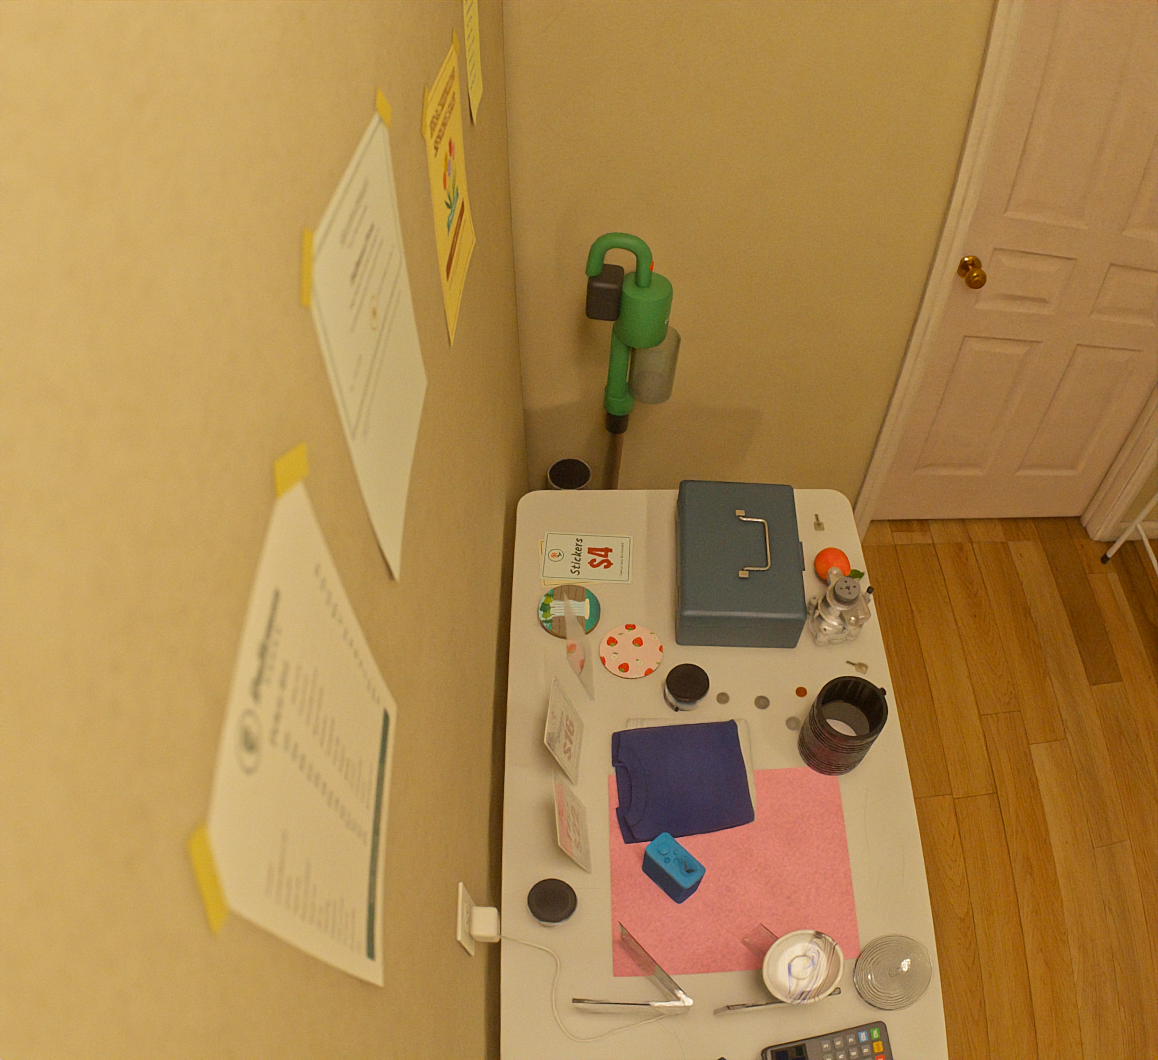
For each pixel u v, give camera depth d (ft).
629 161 4.961
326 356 1.486
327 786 1.414
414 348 2.296
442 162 2.619
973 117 4.597
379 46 1.687
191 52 0.810
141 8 0.668
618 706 4.235
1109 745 6.521
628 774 3.962
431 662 2.538
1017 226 5.573
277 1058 0.961
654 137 4.835
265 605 1.174
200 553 0.956
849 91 4.567
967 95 4.528
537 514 5.034
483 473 3.961
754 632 4.346
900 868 3.647
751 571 4.424
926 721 6.766
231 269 1.027
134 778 0.739
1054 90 4.700
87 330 0.678
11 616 0.554
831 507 5.121
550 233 5.352
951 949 5.427
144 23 0.683
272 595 1.206
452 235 2.905
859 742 3.687
